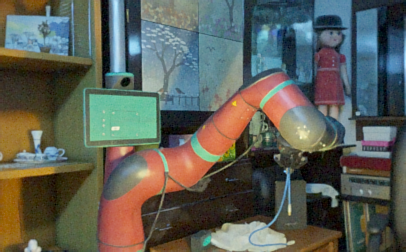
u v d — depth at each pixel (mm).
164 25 1699
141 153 1097
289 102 933
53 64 1462
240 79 2077
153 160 1083
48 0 1668
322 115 936
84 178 1543
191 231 1808
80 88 1554
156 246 1549
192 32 1821
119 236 1095
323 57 2750
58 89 1684
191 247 1475
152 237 1644
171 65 1727
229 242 1563
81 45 1542
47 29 1420
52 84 1713
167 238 1703
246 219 1955
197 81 1844
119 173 1056
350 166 2380
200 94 1859
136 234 1125
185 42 1789
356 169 2388
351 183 2407
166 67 1707
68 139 1630
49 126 1703
